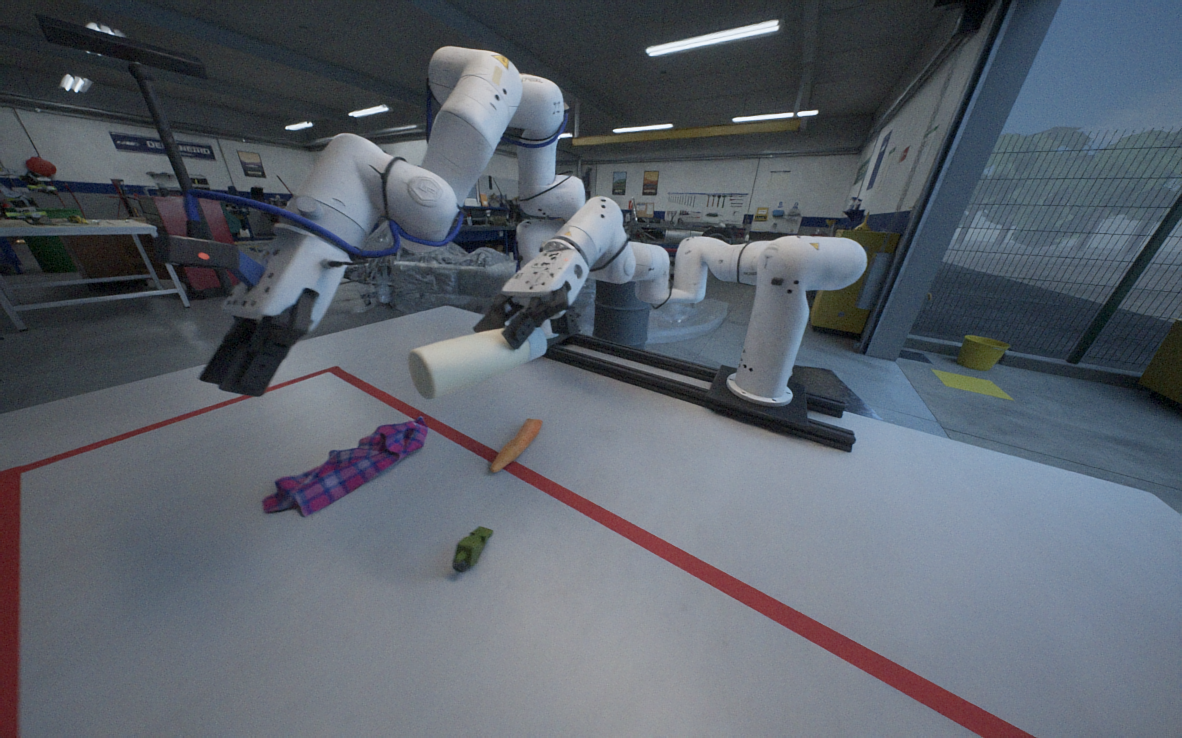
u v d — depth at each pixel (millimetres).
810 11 3326
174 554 352
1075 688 281
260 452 498
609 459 517
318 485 424
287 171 10515
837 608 331
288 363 772
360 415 596
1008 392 2506
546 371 791
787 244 536
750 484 481
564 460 511
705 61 5056
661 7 3798
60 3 4297
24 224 2861
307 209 326
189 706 248
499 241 7000
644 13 3926
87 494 416
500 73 475
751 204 8757
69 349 2488
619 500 444
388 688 262
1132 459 1812
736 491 468
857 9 3671
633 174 10163
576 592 334
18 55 6073
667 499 449
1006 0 2130
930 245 2637
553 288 410
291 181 10652
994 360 2811
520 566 356
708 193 9193
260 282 316
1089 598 351
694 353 2954
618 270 558
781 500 456
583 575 350
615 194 10669
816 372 1892
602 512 425
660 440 567
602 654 288
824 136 7575
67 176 7417
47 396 1917
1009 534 421
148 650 277
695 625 312
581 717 252
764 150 8247
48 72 6896
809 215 8176
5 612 297
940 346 3198
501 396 677
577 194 745
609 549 379
